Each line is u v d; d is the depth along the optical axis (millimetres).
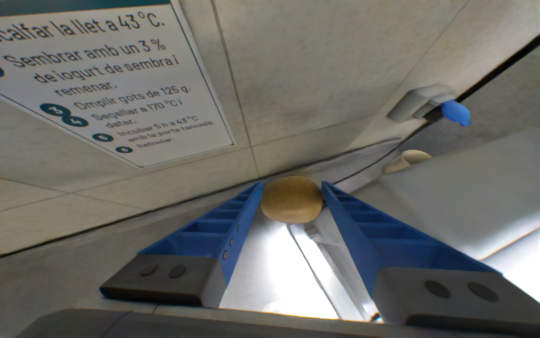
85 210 295
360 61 205
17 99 120
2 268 341
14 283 335
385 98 303
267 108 222
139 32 111
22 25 92
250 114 221
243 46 144
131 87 139
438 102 286
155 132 189
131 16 103
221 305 305
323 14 143
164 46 122
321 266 310
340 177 484
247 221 87
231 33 133
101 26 103
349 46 180
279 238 378
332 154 482
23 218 254
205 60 144
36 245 352
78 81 123
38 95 122
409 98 309
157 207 391
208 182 365
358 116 330
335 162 484
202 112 186
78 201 264
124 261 356
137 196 313
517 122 343
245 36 138
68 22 97
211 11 117
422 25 188
